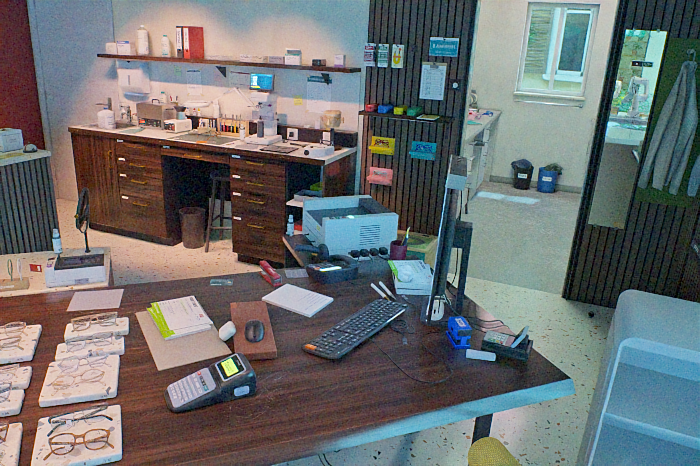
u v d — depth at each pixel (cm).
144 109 434.8
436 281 153.5
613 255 355.2
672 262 342.4
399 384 150.1
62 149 526.0
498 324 185.1
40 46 497.9
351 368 156.4
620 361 194.8
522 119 664.6
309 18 390.2
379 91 383.5
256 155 371.9
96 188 443.1
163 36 427.6
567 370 293.4
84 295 191.3
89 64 481.5
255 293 199.4
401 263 220.6
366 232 248.3
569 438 241.3
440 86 363.3
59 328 169.4
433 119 347.0
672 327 161.1
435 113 372.9
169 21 436.0
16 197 321.1
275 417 134.6
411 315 188.6
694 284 298.1
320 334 171.9
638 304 175.2
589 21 939.0
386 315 183.0
